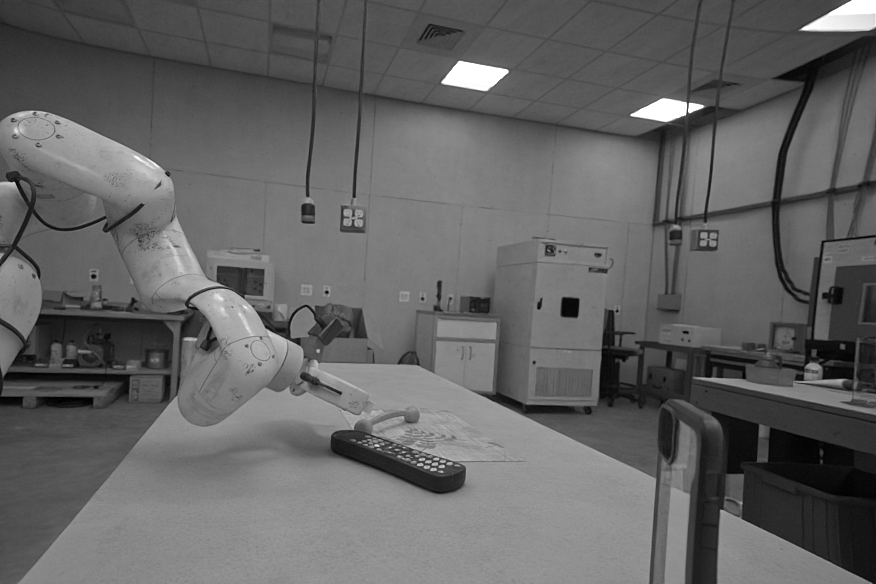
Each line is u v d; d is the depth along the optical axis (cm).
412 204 613.6
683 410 31.1
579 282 524.2
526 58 488.9
